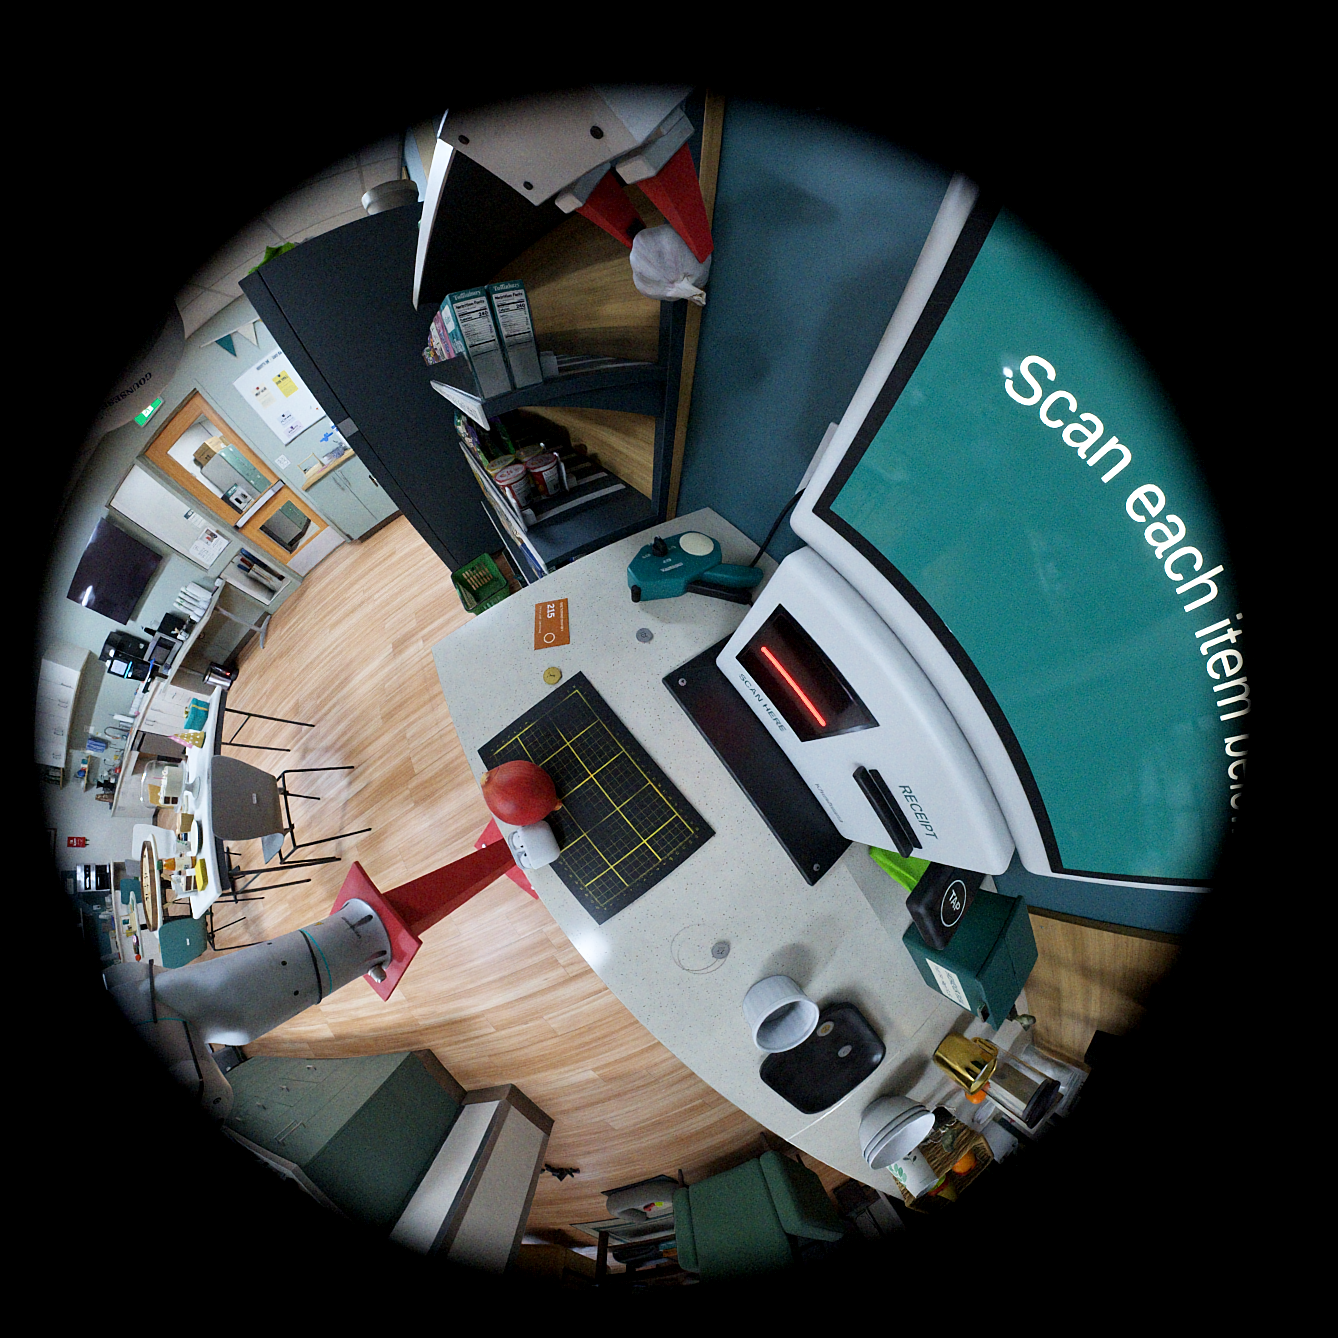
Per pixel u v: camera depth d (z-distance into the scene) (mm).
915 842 133
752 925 220
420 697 1263
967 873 117
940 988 121
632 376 236
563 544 489
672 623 351
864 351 103
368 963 194
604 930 222
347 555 1819
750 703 285
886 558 97
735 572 341
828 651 151
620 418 425
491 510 1065
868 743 152
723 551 403
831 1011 153
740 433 292
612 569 385
